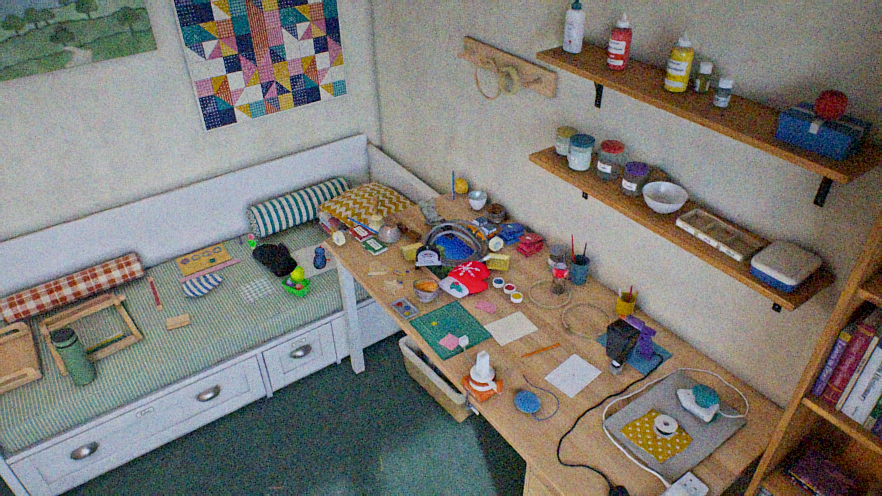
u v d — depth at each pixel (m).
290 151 3.019
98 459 2.344
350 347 2.769
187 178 2.773
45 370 2.283
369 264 2.310
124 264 2.642
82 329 2.423
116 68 2.387
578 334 1.993
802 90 1.393
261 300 2.604
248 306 2.573
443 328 2.021
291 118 2.937
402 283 2.217
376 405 2.692
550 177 2.247
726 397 1.780
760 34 1.428
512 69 2.138
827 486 1.478
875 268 1.184
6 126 2.258
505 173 2.471
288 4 2.651
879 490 1.417
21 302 2.450
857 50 1.269
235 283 2.697
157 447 2.515
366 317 2.839
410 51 2.745
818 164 1.235
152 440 2.445
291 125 2.955
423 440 2.542
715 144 1.631
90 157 2.486
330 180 3.189
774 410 1.739
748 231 1.634
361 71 3.040
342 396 2.735
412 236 2.423
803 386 1.329
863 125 1.244
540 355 1.925
